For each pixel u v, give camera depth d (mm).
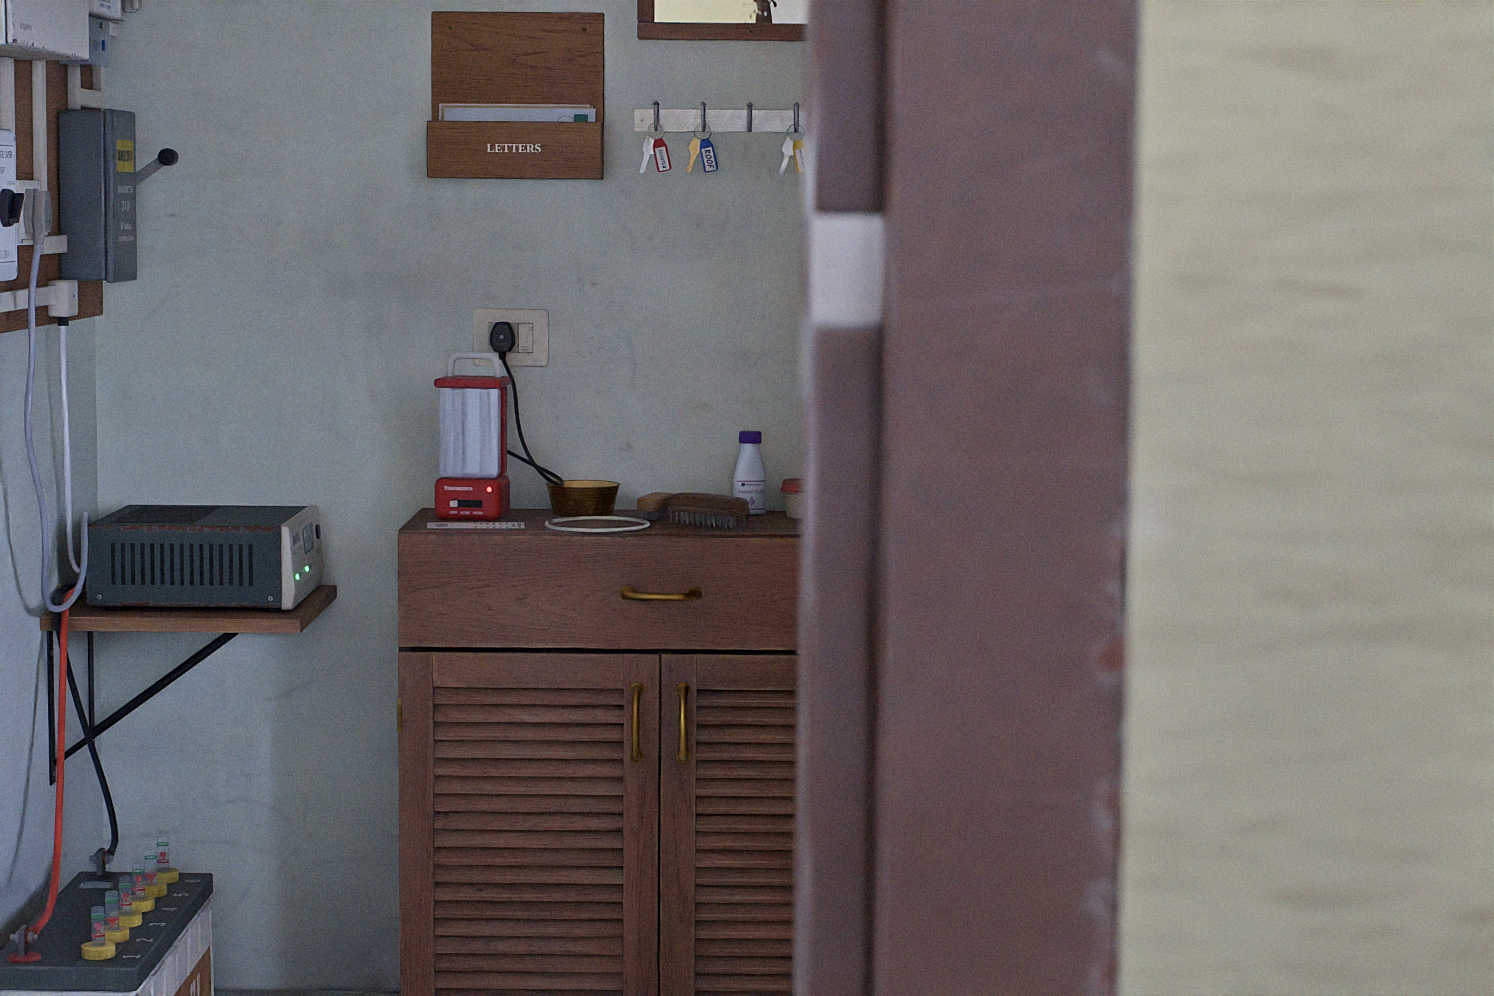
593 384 4350
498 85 4297
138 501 4368
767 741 4073
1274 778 452
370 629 4389
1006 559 449
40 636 4017
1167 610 449
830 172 480
